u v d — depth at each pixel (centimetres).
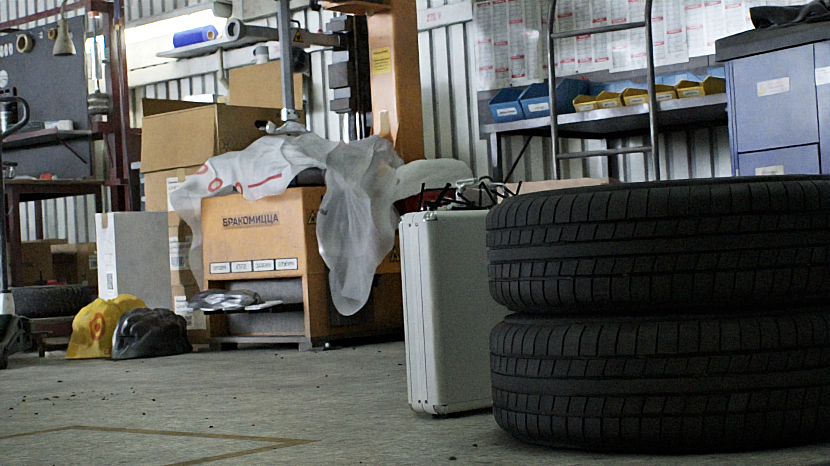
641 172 564.6
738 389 188.8
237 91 612.4
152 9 770.2
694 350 188.6
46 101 774.5
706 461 183.8
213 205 503.4
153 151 572.5
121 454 224.2
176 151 562.4
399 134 541.8
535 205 201.0
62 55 740.9
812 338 192.0
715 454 189.5
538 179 598.3
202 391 335.3
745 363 188.5
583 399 194.4
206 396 321.1
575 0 574.2
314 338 473.6
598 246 193.1
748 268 189.5
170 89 759.3
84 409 305.4
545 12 583.8
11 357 537.1
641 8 553.9
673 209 189.4
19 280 690.1
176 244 565.3
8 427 275.9
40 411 306.4
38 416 295.2
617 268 191.8
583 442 196.0
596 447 196.2
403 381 332.6
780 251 190.0
